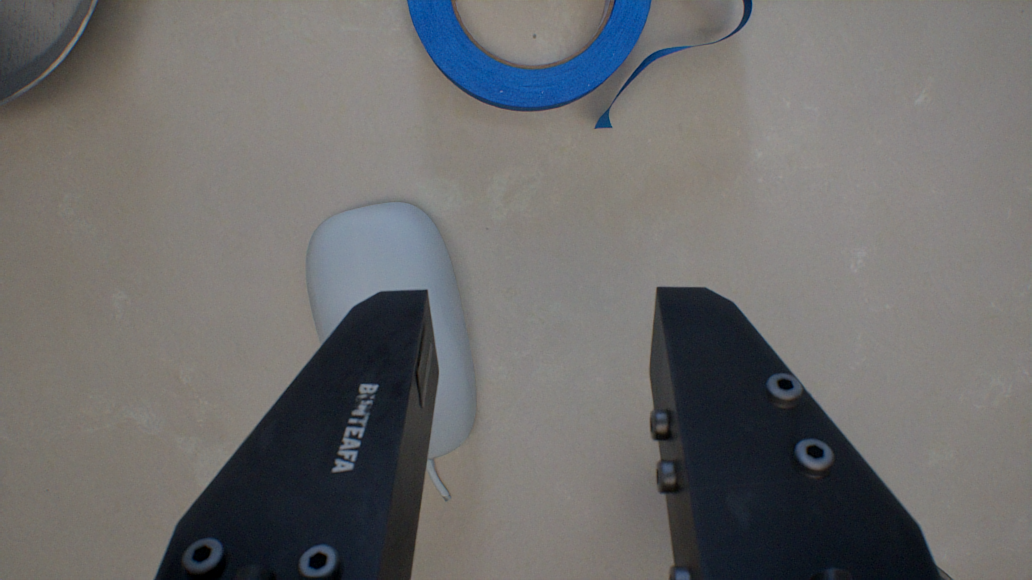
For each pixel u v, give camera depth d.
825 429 0.141
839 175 0.359
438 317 0.331
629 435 0.372
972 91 0.355
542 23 0.349
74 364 0.366
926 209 0.361
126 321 0.363
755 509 0.129
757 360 0.154
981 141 0.358
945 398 0.372
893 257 0.364
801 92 0.354
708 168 0.358
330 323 0.329
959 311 0.367
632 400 0.370
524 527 0.377
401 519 0.141
